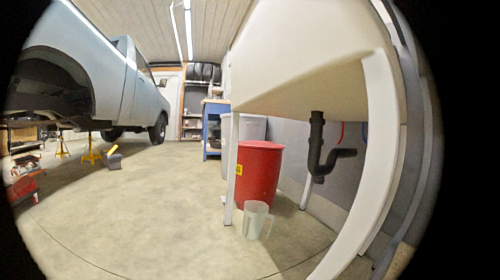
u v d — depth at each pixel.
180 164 1.635
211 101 1.751
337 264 0.056
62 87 0.489
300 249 0.373
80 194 0.513
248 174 0.683
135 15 1.573
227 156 1.156
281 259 0.343
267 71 0.219
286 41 0.147
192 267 0.316
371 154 0.059
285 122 0.965
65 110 0.655
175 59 4.192
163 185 0.978
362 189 0.063
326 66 0.095
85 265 0.130
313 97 0.205
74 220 0.292
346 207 0.387
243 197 0.708
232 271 0.310
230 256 0.383
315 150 0.319
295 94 0.211
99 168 1.051
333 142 0.524
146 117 2.131
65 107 0.648
